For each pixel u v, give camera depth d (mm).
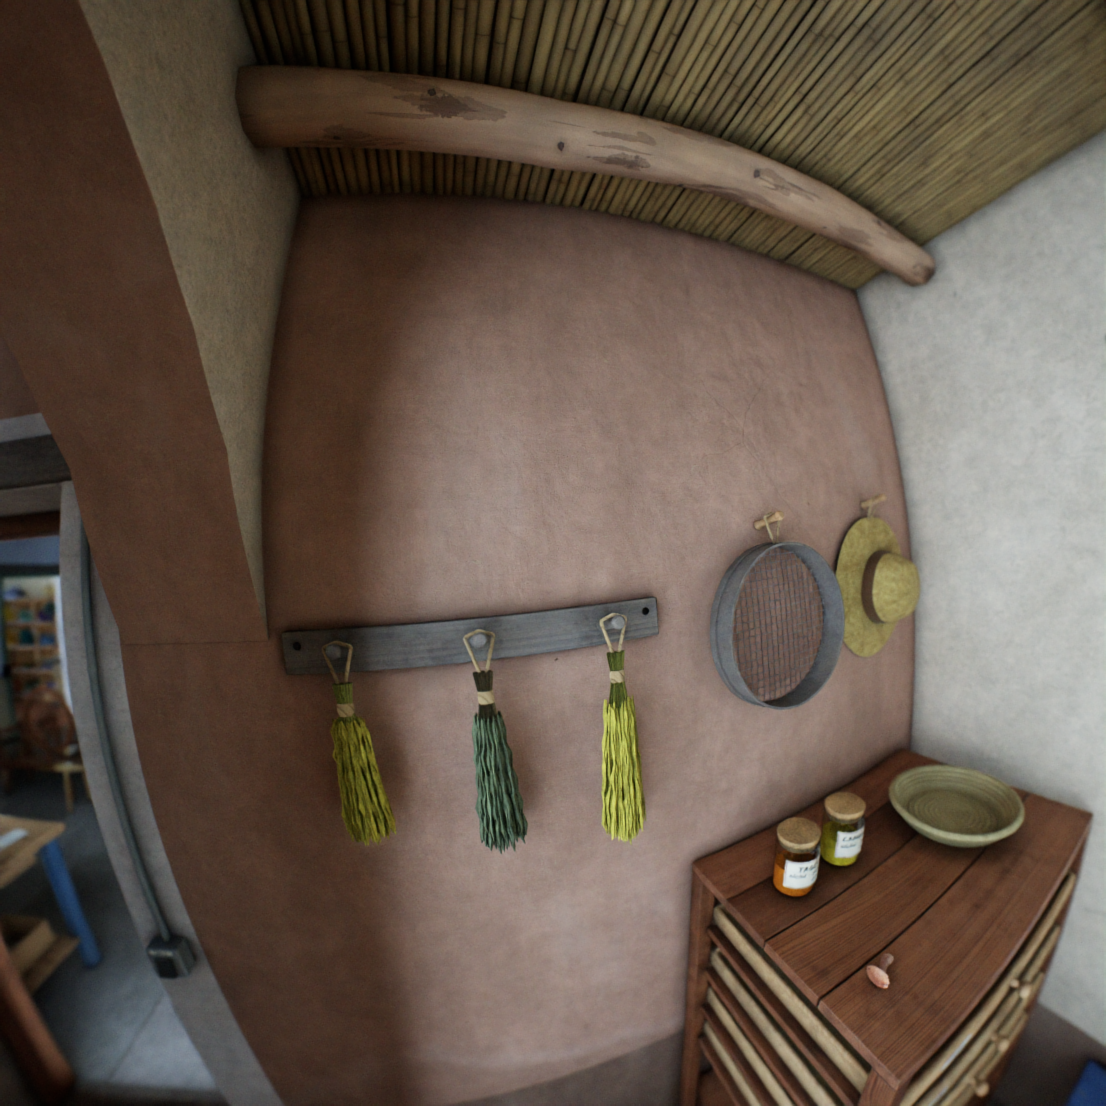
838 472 887
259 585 532
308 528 577
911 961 328
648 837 675
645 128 484
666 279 802
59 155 167
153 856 429
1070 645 533
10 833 758
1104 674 457
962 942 320
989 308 646
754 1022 476
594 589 691
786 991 424
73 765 1766
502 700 633
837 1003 311
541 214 737
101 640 454
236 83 302
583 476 703
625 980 630
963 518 801
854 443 919
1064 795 489
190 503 452
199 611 495
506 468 670
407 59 390
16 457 412
